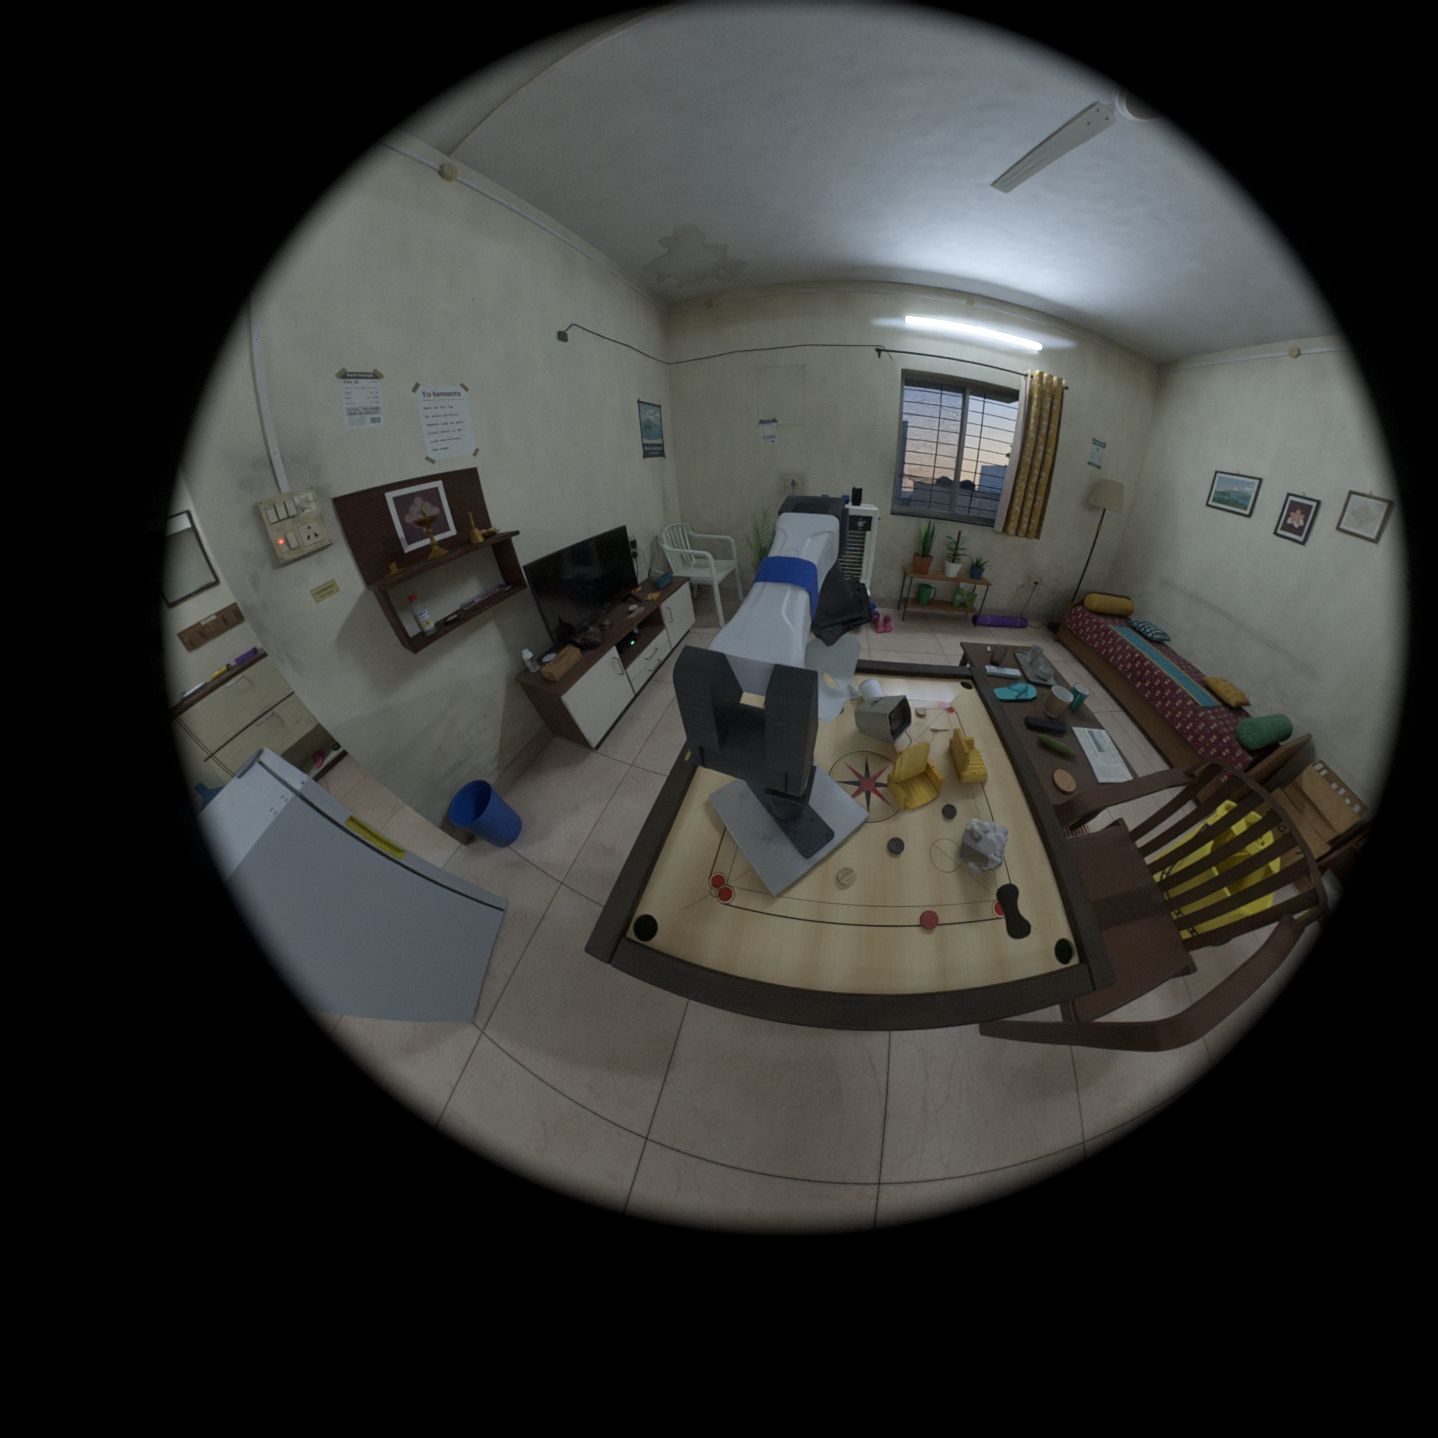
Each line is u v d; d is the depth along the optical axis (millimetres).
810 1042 323
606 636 1333
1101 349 1096
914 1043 285
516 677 1002
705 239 922
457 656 758
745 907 320
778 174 510
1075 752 716
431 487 575
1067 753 704
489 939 369
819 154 399
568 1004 313
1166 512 1250
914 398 1824
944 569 2239
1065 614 2129
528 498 1032
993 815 420
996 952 213
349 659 351
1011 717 914
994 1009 138
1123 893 289
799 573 217
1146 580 1516
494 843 658
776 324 1615
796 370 1787
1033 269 772
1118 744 1044
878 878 355
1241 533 632
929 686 776
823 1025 163
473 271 365
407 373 356
